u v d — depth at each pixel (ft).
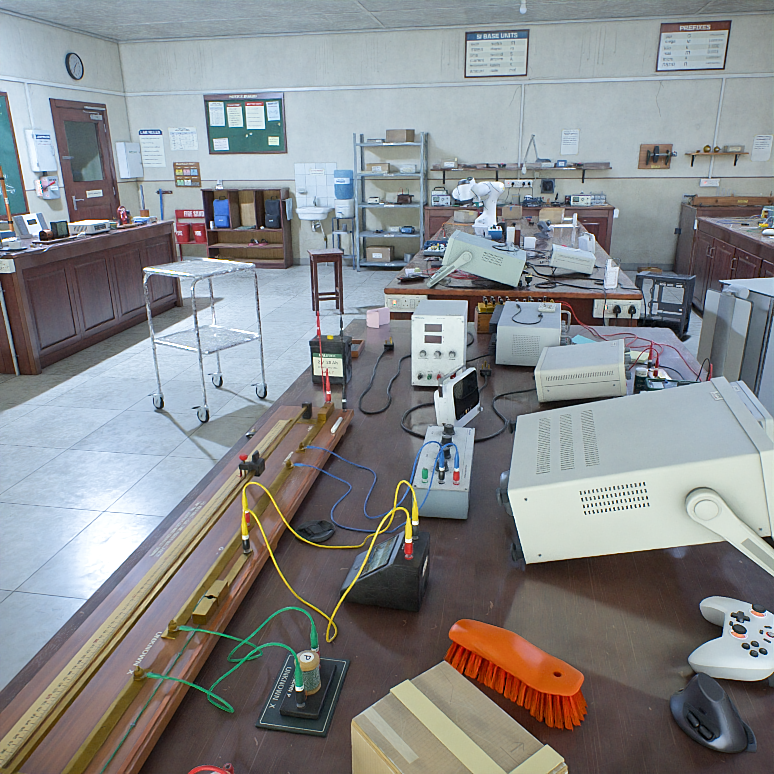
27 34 24.256
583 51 26.624
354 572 3.478
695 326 19.998
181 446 12.311
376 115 28.829
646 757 2.528
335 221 30.701
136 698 2.699
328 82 28.723
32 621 7.747
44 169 24.964
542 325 6.893
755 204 25.557
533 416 4.419
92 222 18.929
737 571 3.624
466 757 2.021
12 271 15.414
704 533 3.350
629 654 3.042
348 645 3.122
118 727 2.563
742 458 3.182
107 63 29.050
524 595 3.454
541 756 2.019
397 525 4.114
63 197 26.635
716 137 26.766
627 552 3.807
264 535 3.484
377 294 25.048
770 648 2.852
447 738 2.087
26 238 18.249
